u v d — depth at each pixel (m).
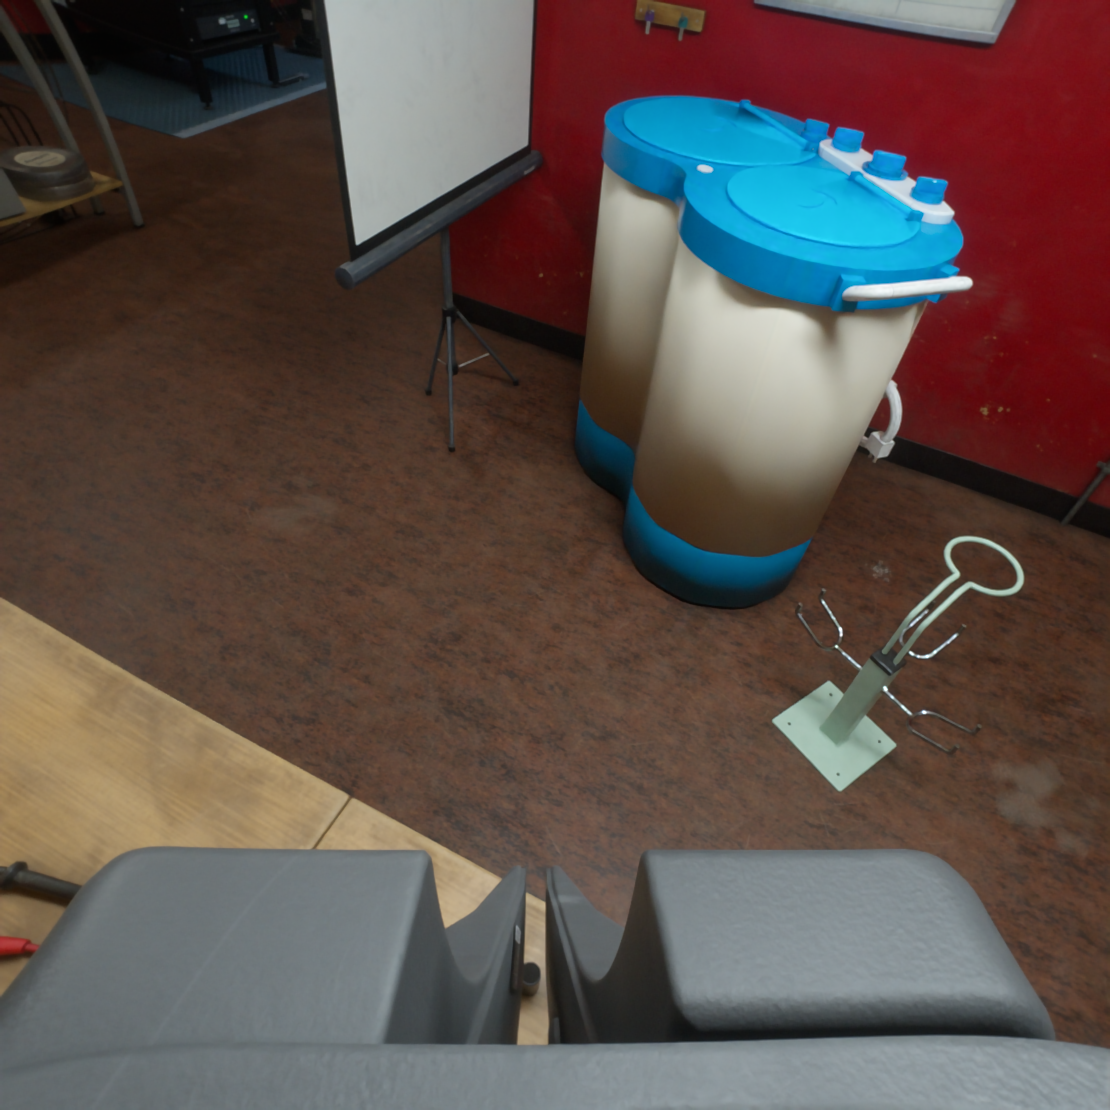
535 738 1.542
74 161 2.708
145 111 3.959
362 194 1.521
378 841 0.521
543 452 2.205
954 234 1.279
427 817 1.410
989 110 1.611
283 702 1.554
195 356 2.395
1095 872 1.438
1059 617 1.908
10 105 2.716
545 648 1.703
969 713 1.678
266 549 1.845
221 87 4.349
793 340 1.257
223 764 0.550
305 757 1.474
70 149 2.867
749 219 1.239
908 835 1.464
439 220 1.781
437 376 2.431
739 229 1.207
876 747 1.592
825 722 1.581
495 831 1.402
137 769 0.541
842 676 1.721
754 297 1.237
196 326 2.519
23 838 0.500
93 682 0.588
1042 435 2.040
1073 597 1.963
